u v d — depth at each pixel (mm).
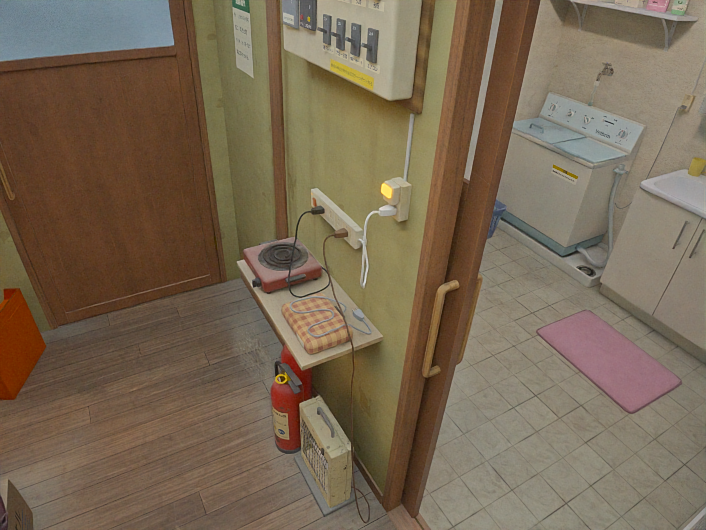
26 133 1981
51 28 1835
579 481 1913
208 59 2194
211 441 2003
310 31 1181
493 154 937
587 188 2891
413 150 1060
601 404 2248
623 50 2870
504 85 867
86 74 1981
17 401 2109
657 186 2571
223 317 2648
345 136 1320
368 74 1003
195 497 1797
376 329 1451
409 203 1127
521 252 3330
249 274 1652
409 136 1050
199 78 2214
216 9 2057
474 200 1021
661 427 2144
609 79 3002
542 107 3440
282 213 1926
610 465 1977
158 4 1981
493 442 2058
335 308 1460
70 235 2304
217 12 2055
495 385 2326
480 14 819
